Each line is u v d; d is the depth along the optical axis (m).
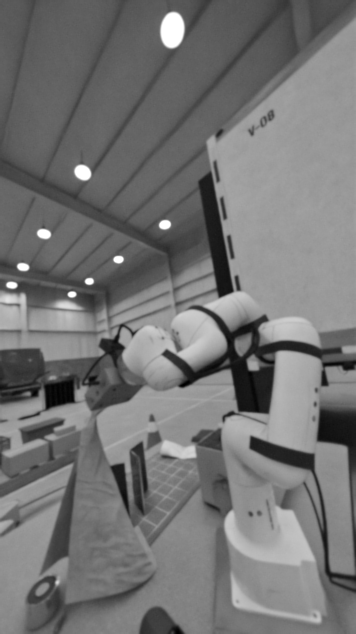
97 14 4.987
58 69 5.803
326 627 0.290
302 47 5.404
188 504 0.585
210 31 5.486
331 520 0.473
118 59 5.766
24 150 7.752
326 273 1.569
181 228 13.736
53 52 5.484
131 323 18.845
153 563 0.427
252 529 0.349
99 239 13.733
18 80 5.778
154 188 10.252
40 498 1.753
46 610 0.352
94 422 0.448
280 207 1.791
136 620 0.337
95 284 20.705
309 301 1.641
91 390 0.392
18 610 0.375
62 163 8.423
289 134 1.749
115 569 0.375
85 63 5.758
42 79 5.957
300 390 0.294
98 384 0.361
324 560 0.355
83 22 5.075
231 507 0.522
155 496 0.635
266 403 2.448
